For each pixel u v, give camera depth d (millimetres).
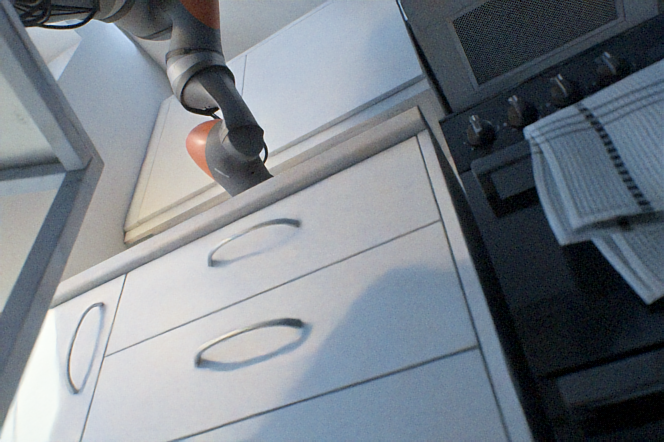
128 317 858
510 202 608
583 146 523
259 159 1117
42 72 585
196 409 653
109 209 1640
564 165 516
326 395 565
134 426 693
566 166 514
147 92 2117
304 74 1640
